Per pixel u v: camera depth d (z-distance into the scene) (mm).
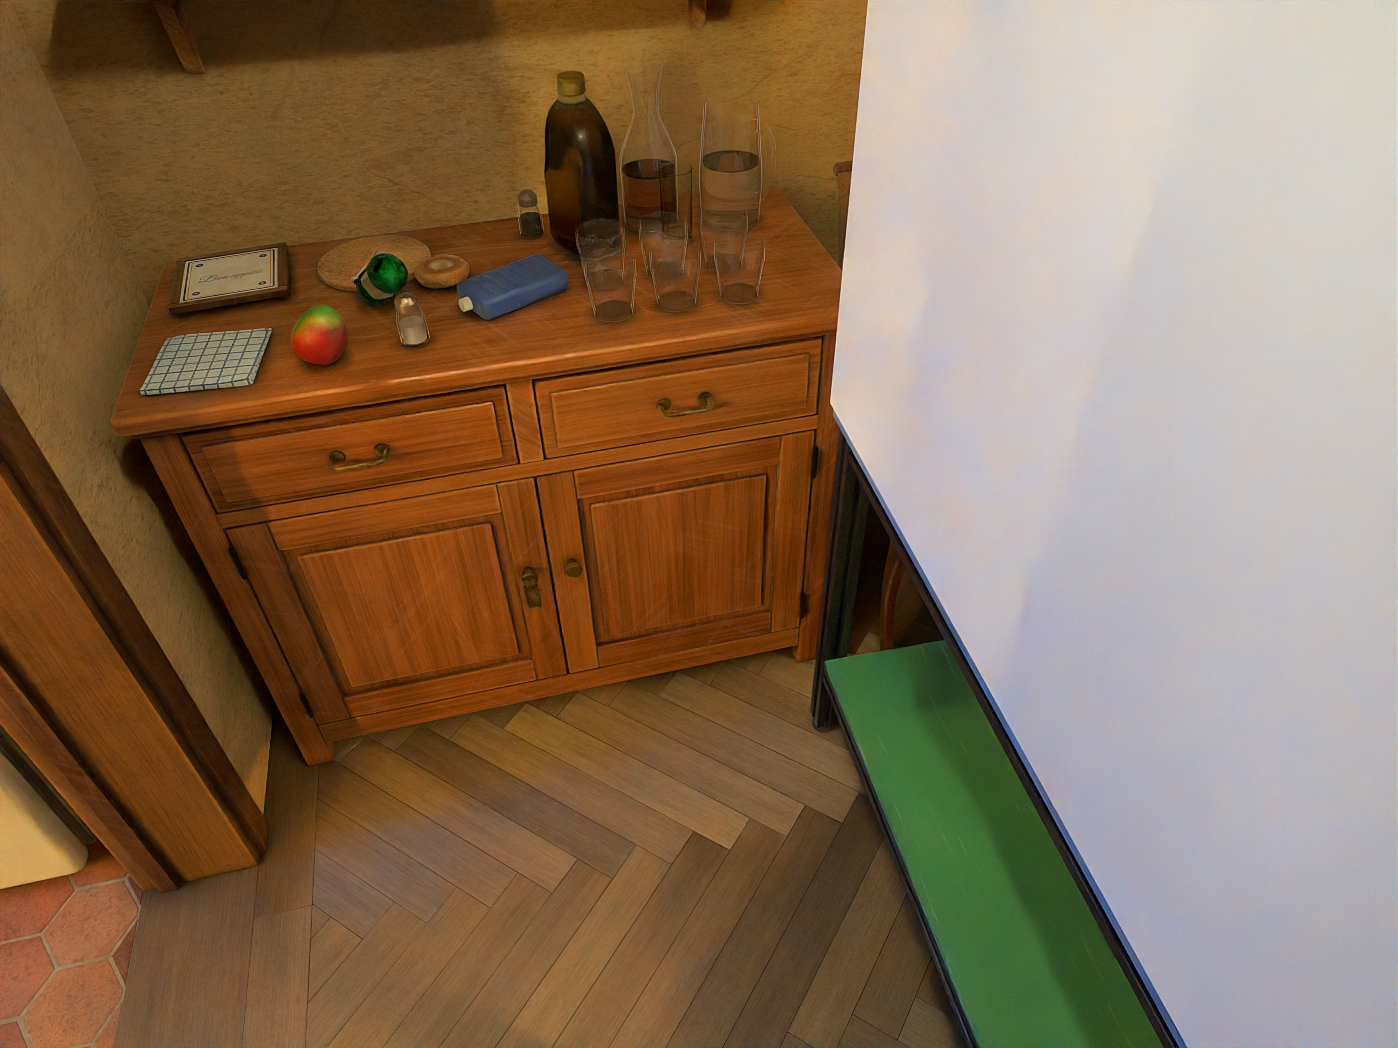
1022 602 940
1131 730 786
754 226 1714
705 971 1604
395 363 1404
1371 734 546
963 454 1019
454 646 1795
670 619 1893
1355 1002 590
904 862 1499
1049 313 810
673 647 1948
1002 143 842
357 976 1609
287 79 1540
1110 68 681
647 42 1635
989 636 1026
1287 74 532
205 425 1358
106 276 1555
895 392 1184
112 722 1436
